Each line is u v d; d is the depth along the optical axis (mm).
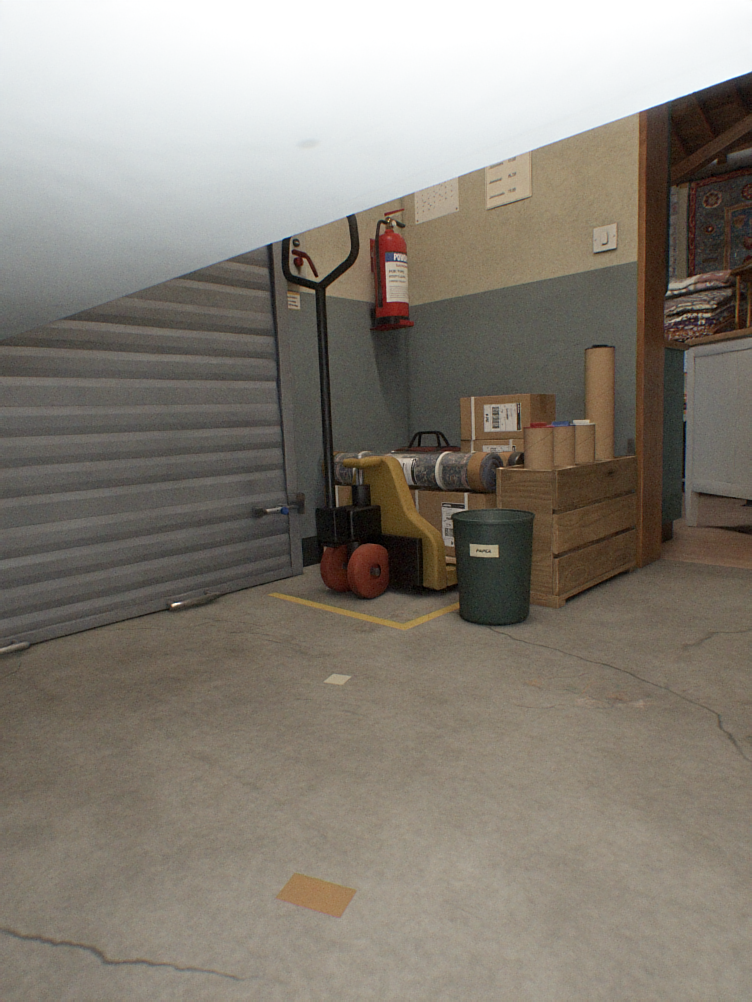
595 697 1317
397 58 101
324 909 773
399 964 691
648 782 1009
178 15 88
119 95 108
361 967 690
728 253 9712
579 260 2385
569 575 1962
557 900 773
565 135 131
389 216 2868
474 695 1350
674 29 96
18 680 1538
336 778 1057
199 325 2150
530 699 1320
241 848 892
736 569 2296
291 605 2077
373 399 2862
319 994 659
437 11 89
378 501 2202
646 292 2255
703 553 2568
